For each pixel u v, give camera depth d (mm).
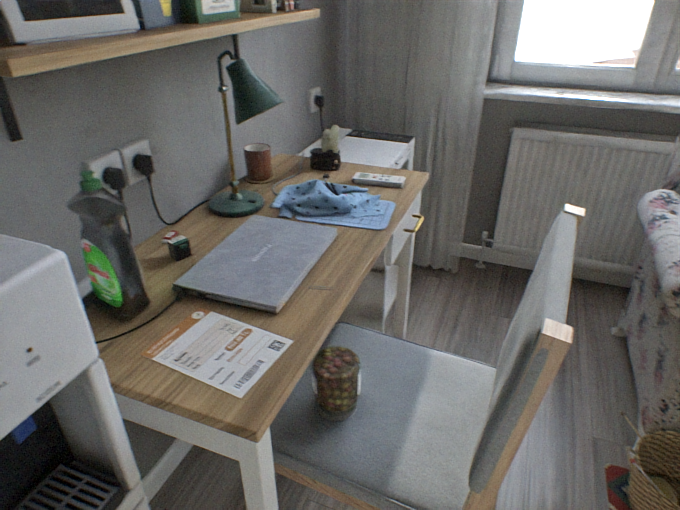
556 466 1481
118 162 1042
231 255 1055
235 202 1290
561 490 1413
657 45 1886
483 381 1127
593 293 2272
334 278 1014
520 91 2010
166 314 909
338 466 935
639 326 1697
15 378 506
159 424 825
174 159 1234
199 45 1242
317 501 1385
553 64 2059
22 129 850
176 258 1068
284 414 1037
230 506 1372
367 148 1829
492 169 2301
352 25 2174
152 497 1394
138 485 736
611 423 1622
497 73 2141
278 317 900
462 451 960
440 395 1087
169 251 1081
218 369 782
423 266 2480
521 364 647
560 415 1651
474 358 1893
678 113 1812
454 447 967
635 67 1966
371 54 2059
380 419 1028
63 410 705
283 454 967
